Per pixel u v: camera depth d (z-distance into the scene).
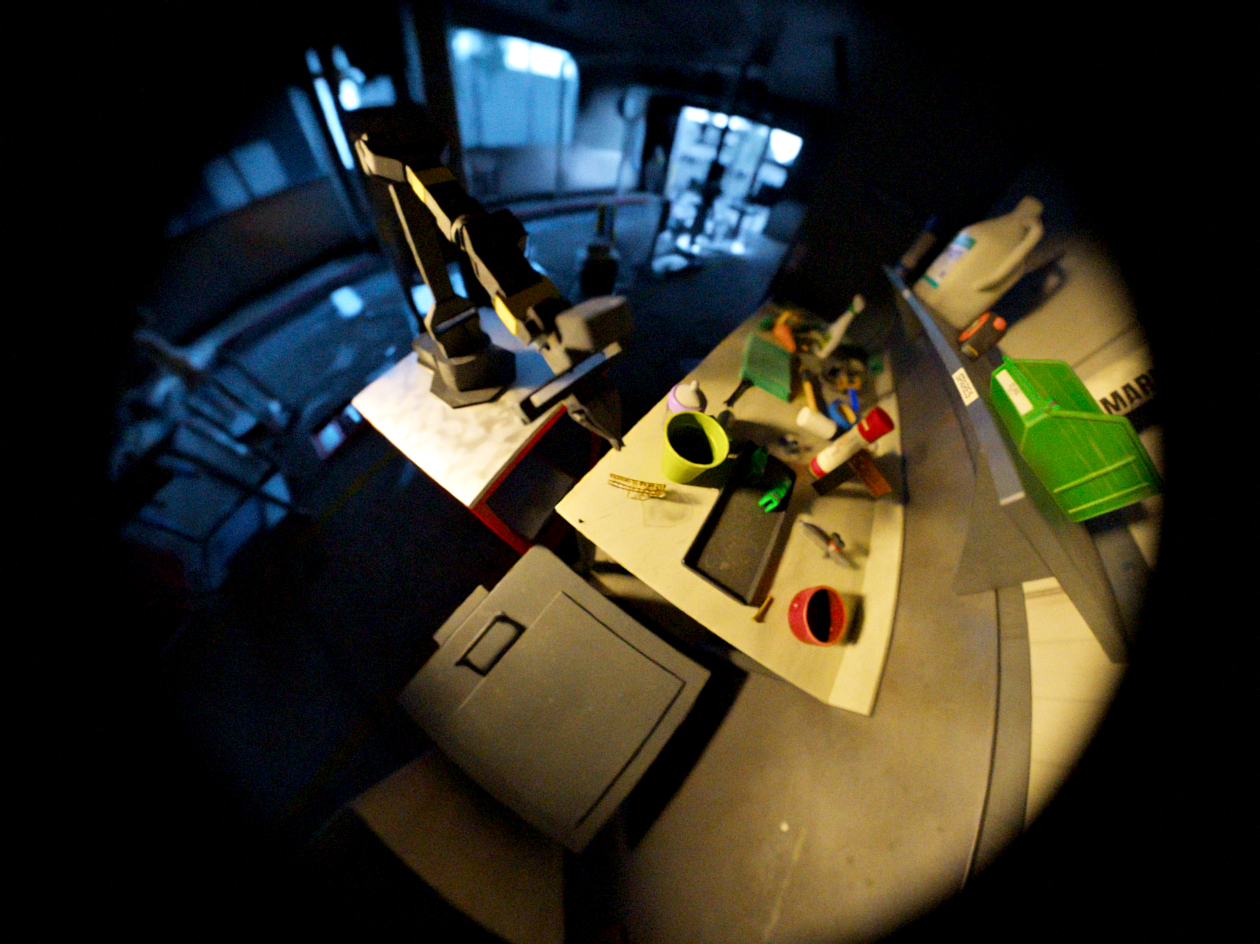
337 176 1.589
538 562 0.611
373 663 0.819
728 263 3.809
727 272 3.530
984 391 0.164
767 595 0.438
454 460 0.436
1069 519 0.097
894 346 0.943
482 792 0.385
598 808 0.358
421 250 0.292
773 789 0.296
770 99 3.456
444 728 0.386
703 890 0.199
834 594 0.399
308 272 2.357
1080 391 0.093
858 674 0.334
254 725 0.464
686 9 1.291
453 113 0.767
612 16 1.602
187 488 0.787
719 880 0.203
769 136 3.070
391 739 0.681
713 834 0.289
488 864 0.223
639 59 1.916
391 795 0.233
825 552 0.494
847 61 1.315
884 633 0.343
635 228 4.065
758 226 7.238
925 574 0.346
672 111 4.693
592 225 3.848
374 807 0.193
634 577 1.047
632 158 4.792
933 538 0.369
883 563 0.450
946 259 0.311
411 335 1.840
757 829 0.248
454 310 0.395
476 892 0.164
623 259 3.095
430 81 0.564
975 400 0.155
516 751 0.392
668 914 0.184
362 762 0.587
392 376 0.503
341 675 0.744
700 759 0.496
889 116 0.467
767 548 0.478
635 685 0.505
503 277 0.207
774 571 0.463
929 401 0.565
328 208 2.075
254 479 1.004
